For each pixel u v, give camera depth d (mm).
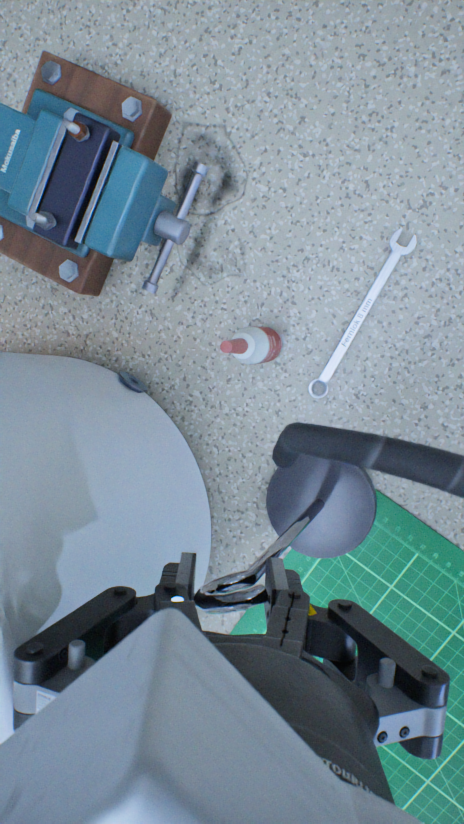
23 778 71
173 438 458
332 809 78
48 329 503
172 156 461
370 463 99
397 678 203
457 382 425
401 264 426
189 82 452
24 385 342
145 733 59
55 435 317
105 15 463
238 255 456
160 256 412
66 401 360
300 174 438
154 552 357
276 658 154
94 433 354
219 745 67
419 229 421
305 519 394
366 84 420
